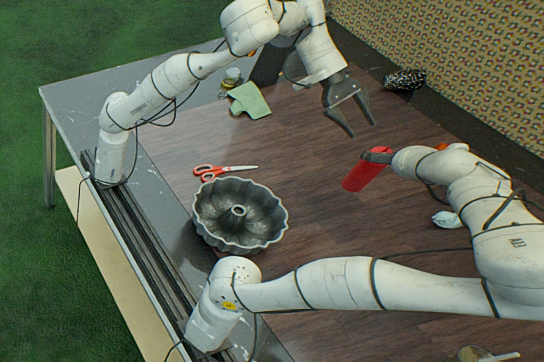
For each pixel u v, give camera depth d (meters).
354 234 1.554
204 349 1.278
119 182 1.525
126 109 1.352
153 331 1.942
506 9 1.701
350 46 2.105
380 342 1.356
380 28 2.048
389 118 1.848
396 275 0.869
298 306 0.978
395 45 2.013
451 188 0.967
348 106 1.892
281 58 1.892
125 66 2.080
